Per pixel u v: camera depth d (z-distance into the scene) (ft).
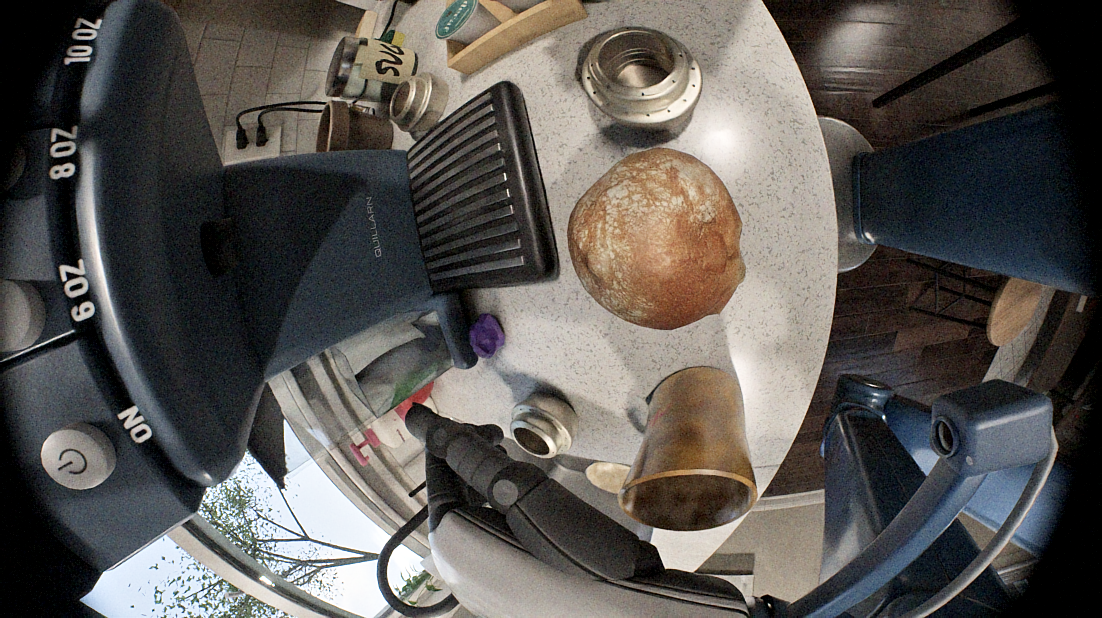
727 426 0.315
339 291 0.473
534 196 0.483
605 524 0.220
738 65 0.222
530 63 0.429
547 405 0.700
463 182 0.525
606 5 0.272
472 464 0.314
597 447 0.751
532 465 0.322
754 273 0.377
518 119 0.434
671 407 0.432
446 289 0.702
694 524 0.299
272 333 0.300
